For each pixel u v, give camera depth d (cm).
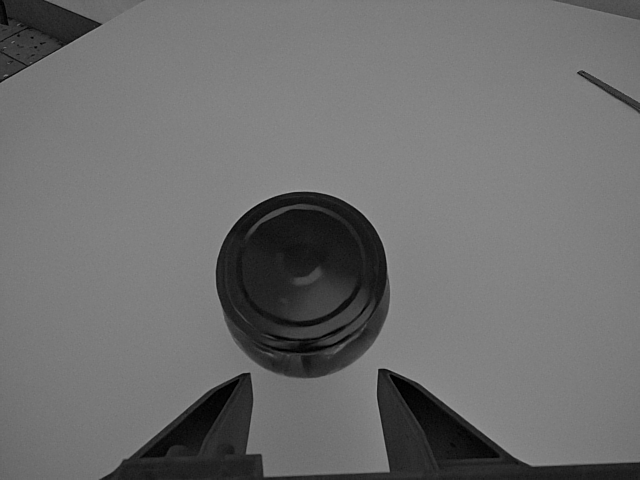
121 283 24.3
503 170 29.6
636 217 26.7
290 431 19.2
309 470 18.2
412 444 6.9
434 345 21.6
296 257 13.3
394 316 22.7
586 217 26.8
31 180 29.9
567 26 42.5
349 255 13.4
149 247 25.9
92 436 19.2
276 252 13.5
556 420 19.3
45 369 21.2
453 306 23.0
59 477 18.2
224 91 36.4
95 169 30.5
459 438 8.1
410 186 28.8
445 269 24.5
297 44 41.2
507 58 38.9
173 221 27.2
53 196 28.8
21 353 21.8
